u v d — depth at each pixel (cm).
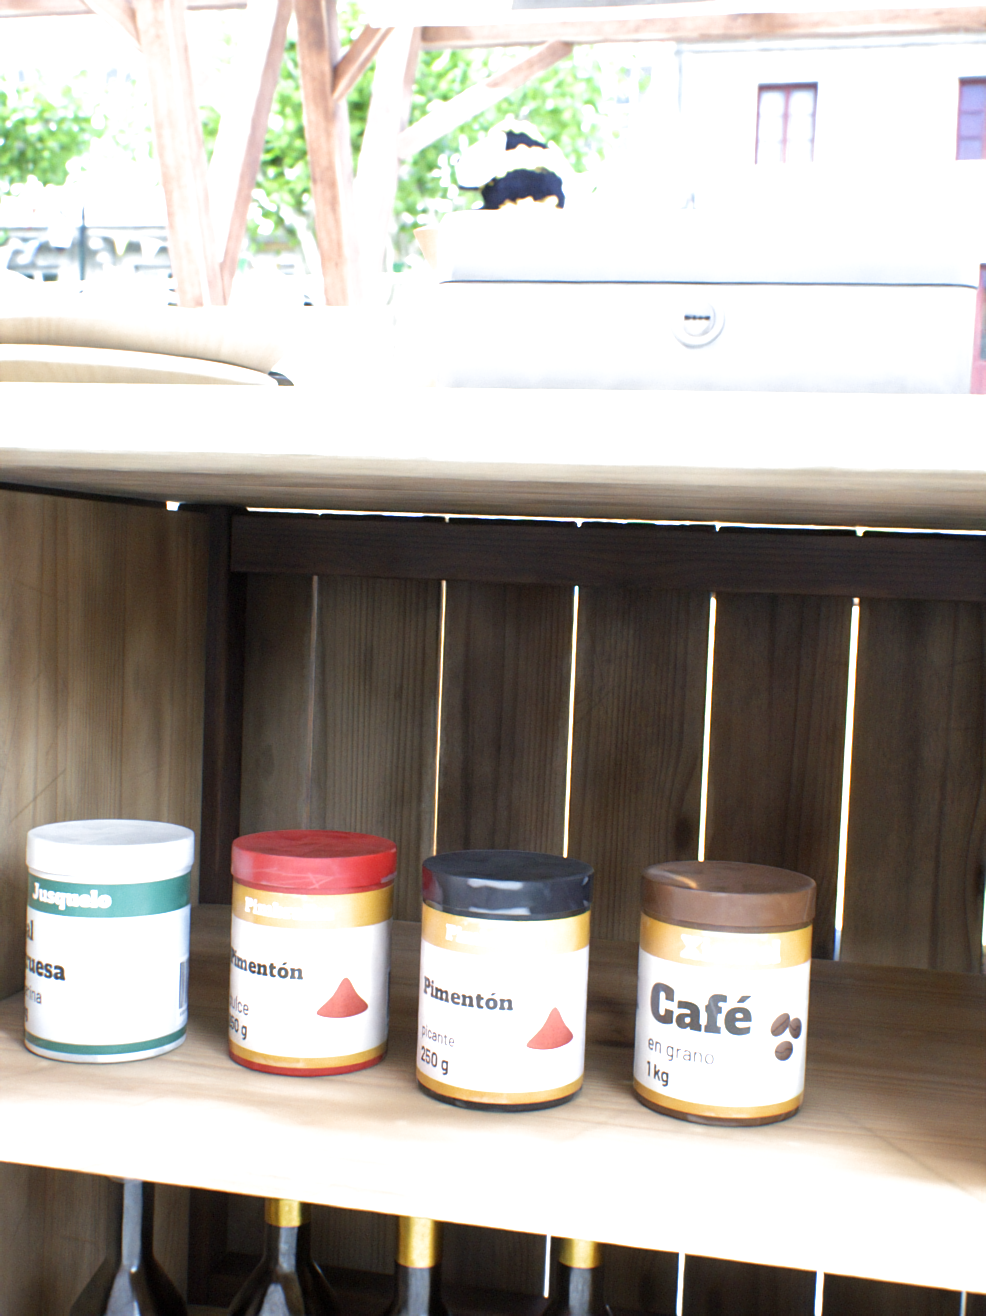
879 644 127.4
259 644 139.4
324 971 90.8
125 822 100.0
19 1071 90.1
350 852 92.6
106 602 116.6
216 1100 86.6
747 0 270.2
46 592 107.8
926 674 126.7
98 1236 120.8
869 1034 104.5
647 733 132.0
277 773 139.6
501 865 90.4
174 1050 95.1
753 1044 85.3
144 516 122.1
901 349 70.7
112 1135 80.7
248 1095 87.6
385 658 136.8
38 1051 92.9
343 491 102.4
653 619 131.4
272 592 138.9
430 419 70.2
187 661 131.4
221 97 363.5
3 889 104.3
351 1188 76.9
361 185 378.1
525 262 73.3
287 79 1772.7
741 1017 85.1
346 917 91.1
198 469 84.4
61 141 2256.4
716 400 67.3
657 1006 87.2
